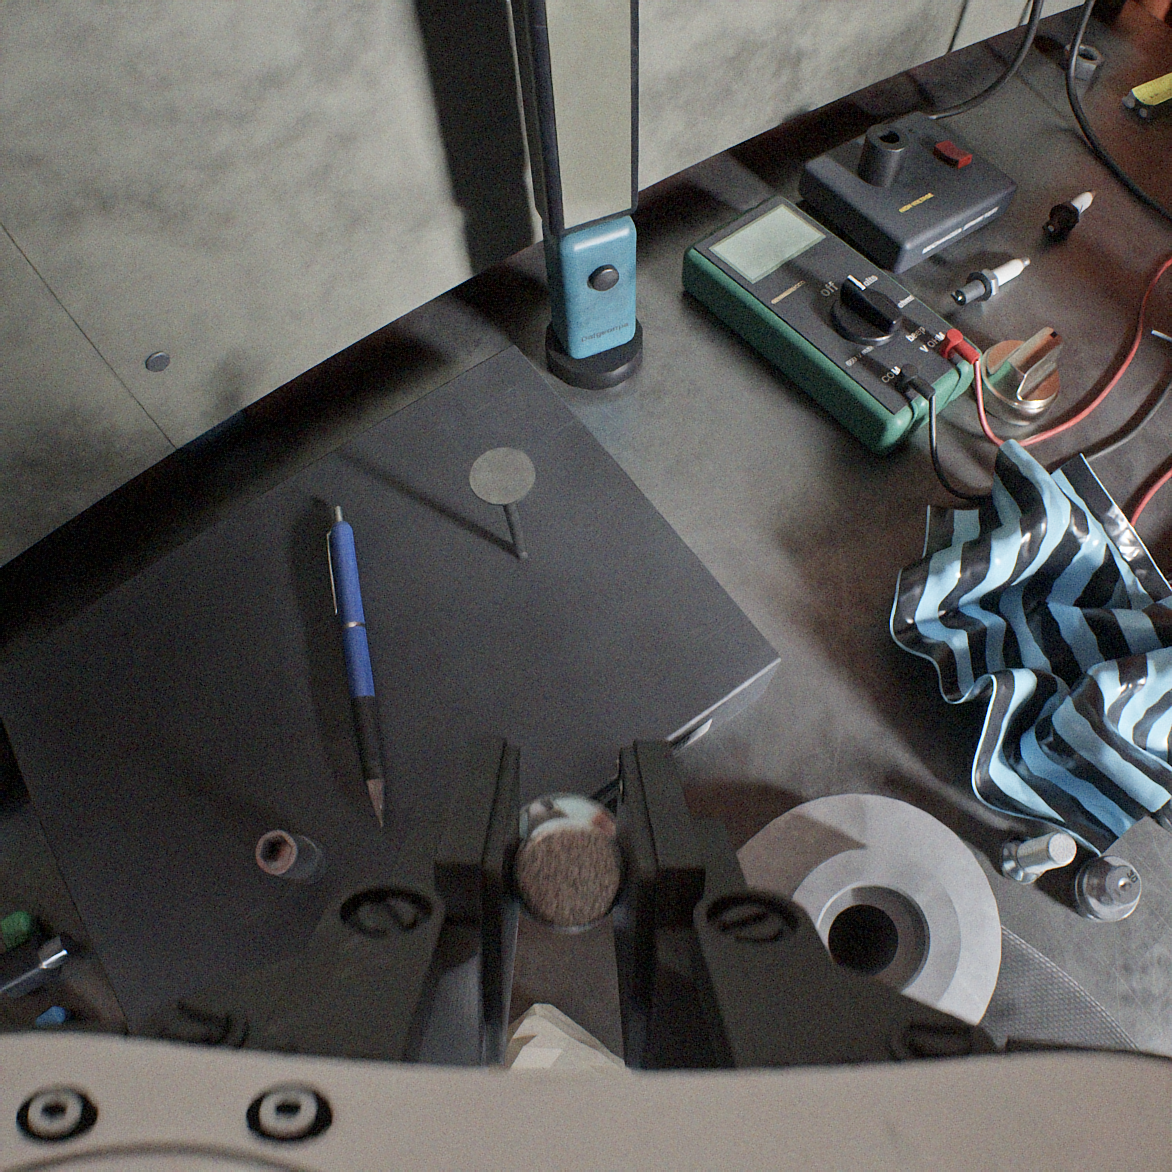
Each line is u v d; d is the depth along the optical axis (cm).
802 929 8.0
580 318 41.2
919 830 28.8
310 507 37.8
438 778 32.6
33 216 27.8
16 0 21.1
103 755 33.7
